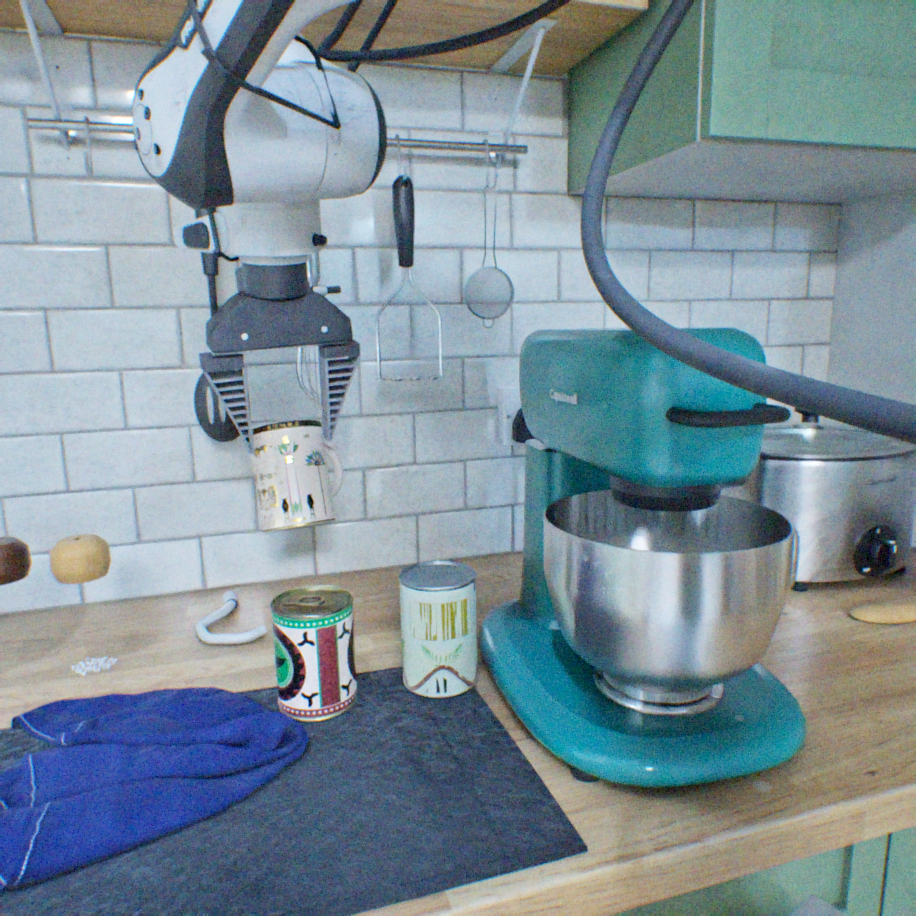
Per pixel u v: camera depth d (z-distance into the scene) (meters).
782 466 0.882
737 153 0.785
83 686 0.704
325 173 0.513
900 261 1.057
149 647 0.788
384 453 0.997
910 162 0.852
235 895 0.434
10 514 0.871
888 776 0.538
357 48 0.863
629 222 1.043
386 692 0.671
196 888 0.441
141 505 0.914
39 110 0.805
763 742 0.535
